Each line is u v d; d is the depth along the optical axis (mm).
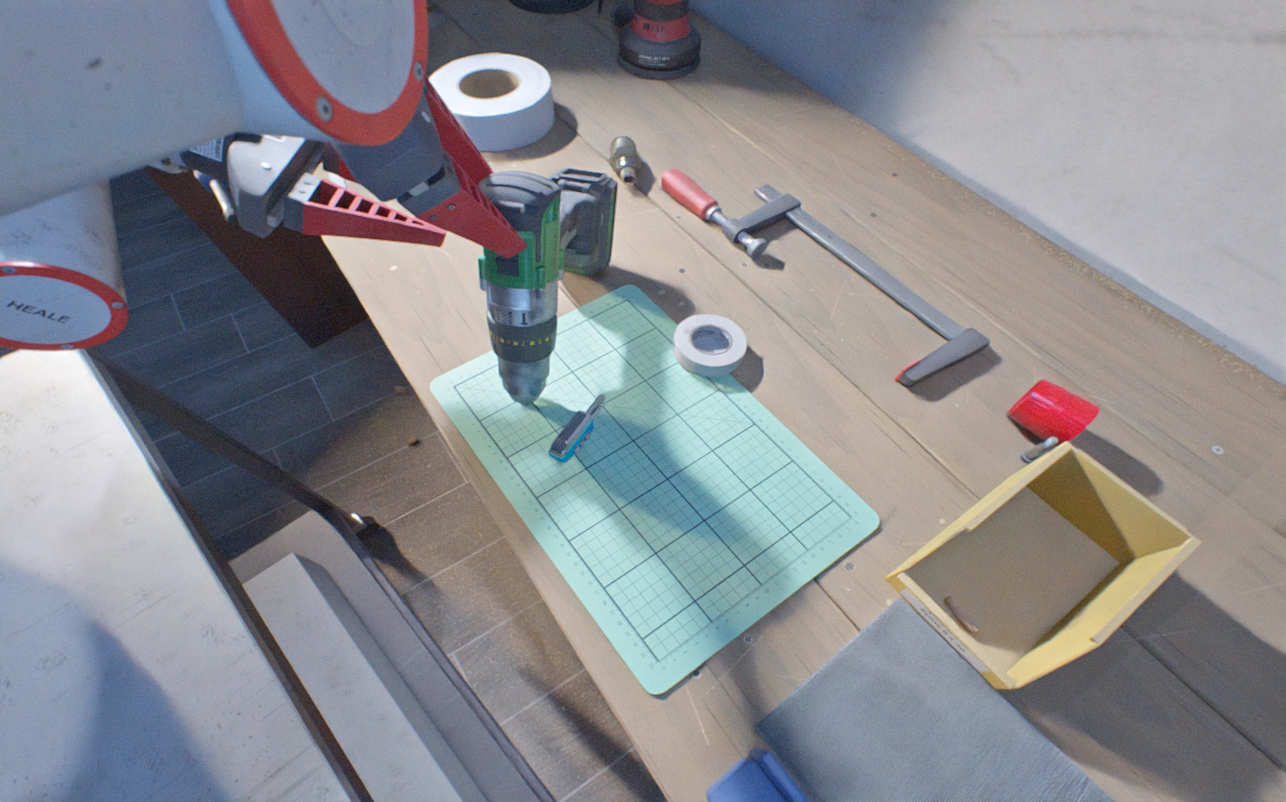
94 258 371
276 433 1402
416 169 278
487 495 489
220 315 1600
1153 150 574
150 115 108
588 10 954
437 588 1209
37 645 442
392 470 1352
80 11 89
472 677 1119
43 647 441
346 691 824
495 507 483
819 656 424
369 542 1260
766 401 544
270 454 1372
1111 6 546
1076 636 391
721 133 773
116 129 103
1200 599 451
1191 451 521
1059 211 679
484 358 562
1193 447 523
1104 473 427
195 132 124
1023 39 616
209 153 383
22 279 340
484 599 1199
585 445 513
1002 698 407
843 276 633
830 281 629
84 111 95
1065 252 659
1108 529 452
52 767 400
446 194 301
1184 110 541
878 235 670
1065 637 402
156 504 503
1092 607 418
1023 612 440
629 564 456
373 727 800
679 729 397
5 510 499
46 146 93
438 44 888
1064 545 469
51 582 467
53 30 87
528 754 1051
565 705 1095
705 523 475
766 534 471
